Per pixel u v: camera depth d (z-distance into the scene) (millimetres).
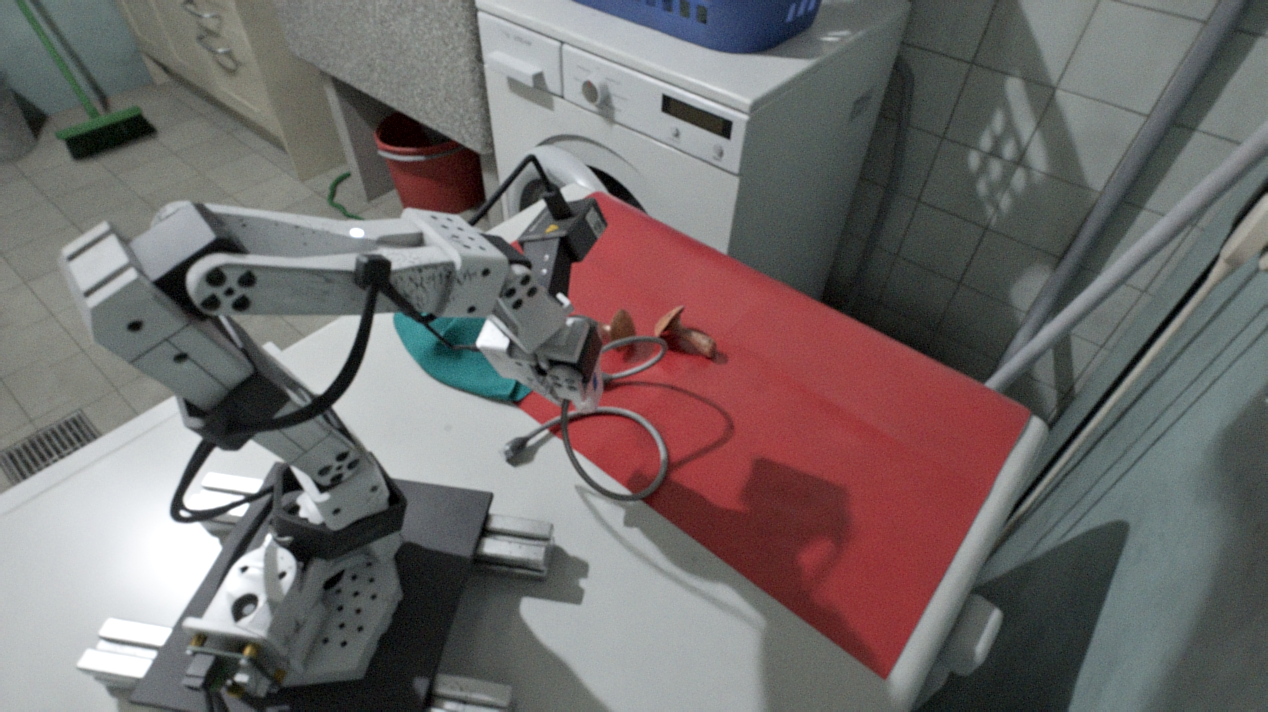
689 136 1065
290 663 336
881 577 464
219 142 2470
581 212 417
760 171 1095
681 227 1195
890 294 1678
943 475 523
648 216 758
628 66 1073
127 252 233
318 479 319
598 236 429
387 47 1548
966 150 1370
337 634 378
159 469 509
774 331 630
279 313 256
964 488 515
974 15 1231
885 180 1521
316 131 2252
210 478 470
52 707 395
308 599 356
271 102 2093
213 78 2306
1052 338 837
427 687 374
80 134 2312
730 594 453
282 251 286
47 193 2216
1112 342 1387
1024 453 542
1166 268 1250
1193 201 668
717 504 500
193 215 246
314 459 310
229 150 2433
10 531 471
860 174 1553
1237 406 535
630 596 450
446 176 2074
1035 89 1232
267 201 2218
